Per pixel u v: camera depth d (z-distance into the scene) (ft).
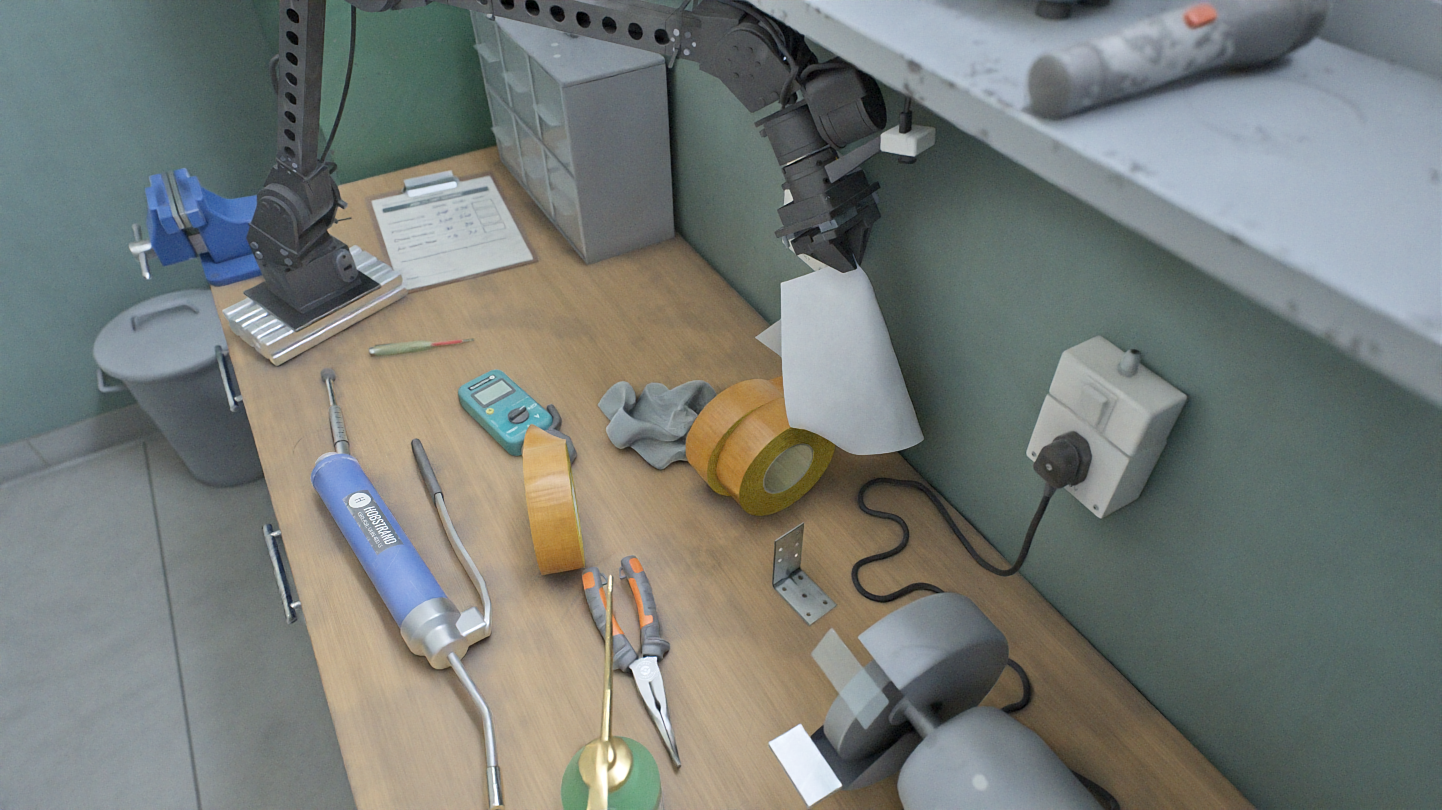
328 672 2.922
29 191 6.273
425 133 5.343
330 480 3.301
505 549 3.275
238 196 6.983
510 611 3.082
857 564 3.187
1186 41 1.484
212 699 6.031
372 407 3.833
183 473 7.518
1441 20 1.543
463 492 3.478
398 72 5.052
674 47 2.697
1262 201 1.298
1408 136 1.431
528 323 4.249
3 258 6.444
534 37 4.277
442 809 2.599
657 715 2.762
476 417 3.719
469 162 5.390
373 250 4.707
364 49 4.888
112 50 6.021
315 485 3.358
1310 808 2.461
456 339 4.165
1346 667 2.197
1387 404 1.879
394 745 2.740
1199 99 1.539
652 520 3.368
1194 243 1.307
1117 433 2.350
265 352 4.007
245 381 3.960
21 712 5.989
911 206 3.011
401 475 3.546
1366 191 1.313
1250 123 1.472
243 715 5.945
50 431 7.368
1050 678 2.885
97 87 6.103
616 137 4.219
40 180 6.266
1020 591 3.127
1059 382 2.469
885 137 2.556
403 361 4.052
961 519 3.361
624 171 4.359
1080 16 1.818
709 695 2.848
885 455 3.604
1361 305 1.136
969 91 1.590
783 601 3.102
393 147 5.296
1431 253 1.197
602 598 3.015
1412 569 1.964
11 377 6.964
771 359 4.044
